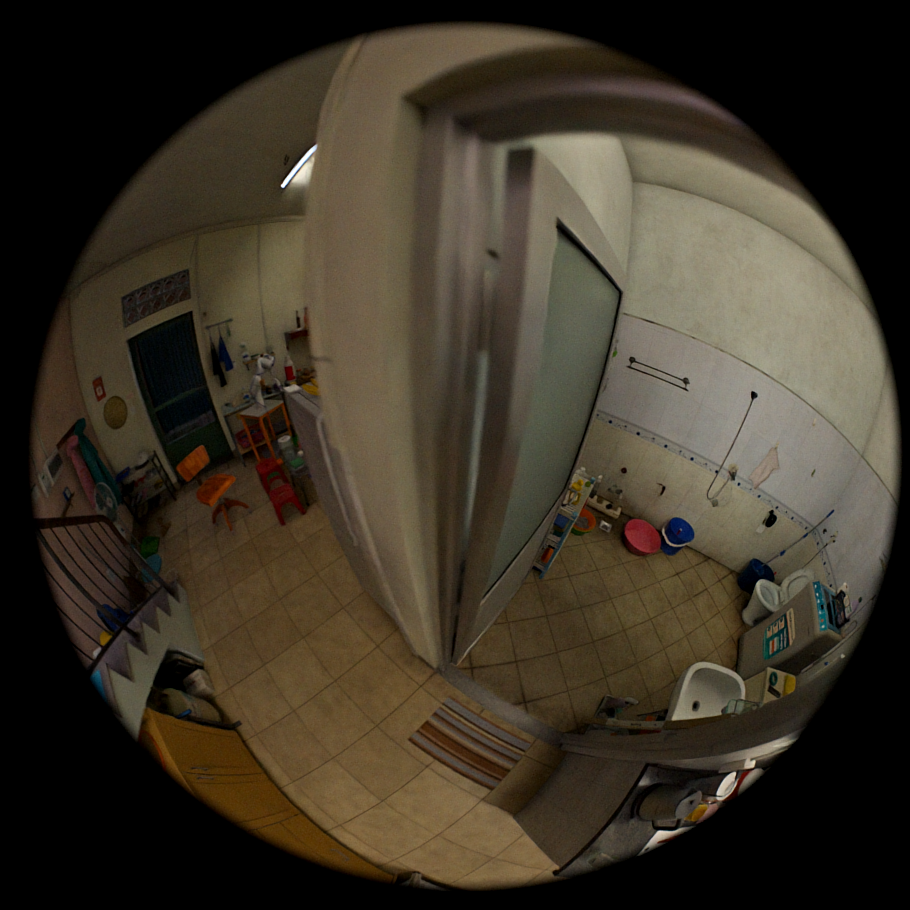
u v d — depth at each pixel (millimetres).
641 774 252
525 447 459
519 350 263
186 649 708
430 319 213
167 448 1973
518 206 174
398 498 335
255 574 1599
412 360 251
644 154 584
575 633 1489
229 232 1418
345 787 481
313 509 2309
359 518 485
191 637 863
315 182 159
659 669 1122
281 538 1959
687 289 1269
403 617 798
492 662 1339
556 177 166
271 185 1018
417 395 270
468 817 403
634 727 518
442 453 306
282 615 1388
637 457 2189
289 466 2125
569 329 410
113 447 1094
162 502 1789
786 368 876
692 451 1782
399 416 275
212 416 3663
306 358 3259
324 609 1516
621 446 2263
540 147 297
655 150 484
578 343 488
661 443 1973
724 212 640
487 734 921
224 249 1509
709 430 1606
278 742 600
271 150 525
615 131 65
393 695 1100
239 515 2066
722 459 1588
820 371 578
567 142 334
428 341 227
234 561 1633
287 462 2171
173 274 1134
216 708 573
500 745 854
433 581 493
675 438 1861
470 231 172
